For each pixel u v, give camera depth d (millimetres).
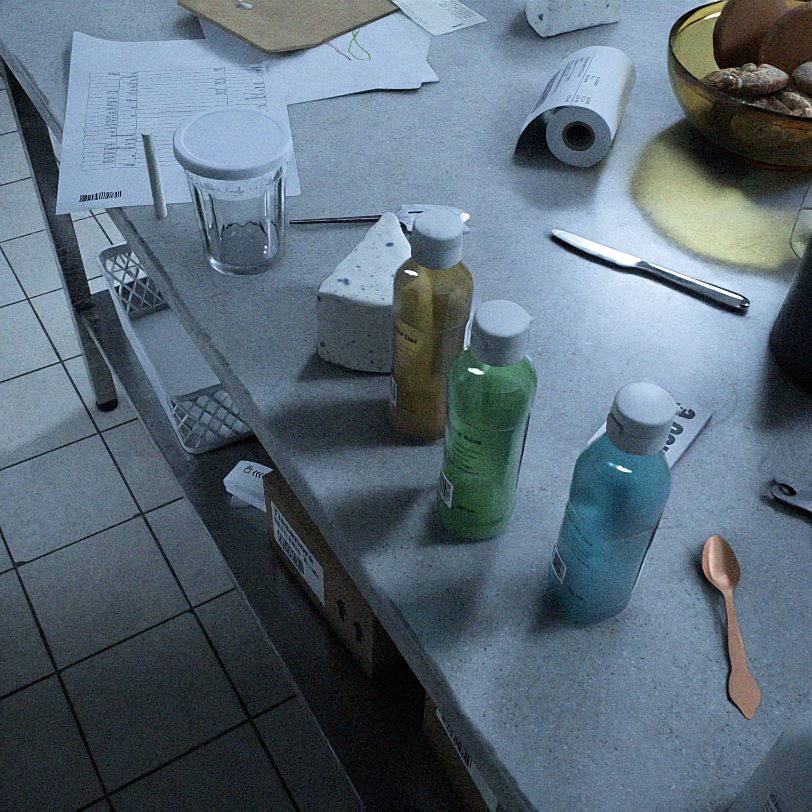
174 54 1033
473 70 1035
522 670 559
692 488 655
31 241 2087
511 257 819
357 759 1093
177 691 1398
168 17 1090
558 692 550
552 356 738
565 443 678
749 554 620
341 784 1315
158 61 1021
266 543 1287
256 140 731
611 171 913
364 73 1018
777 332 736
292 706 1388
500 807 947
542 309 775
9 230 2110
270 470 1314
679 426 685
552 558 578
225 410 1441
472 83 1016
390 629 595
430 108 979
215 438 1403
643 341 753
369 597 610
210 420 1343
